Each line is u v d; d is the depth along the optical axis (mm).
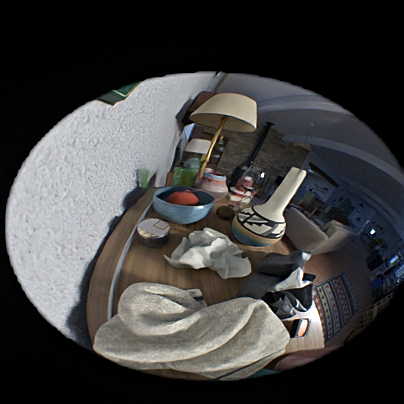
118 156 172
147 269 185
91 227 163
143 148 273
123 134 129
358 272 1427
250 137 2637
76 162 71
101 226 201
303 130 1483
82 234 136
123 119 84
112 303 98
